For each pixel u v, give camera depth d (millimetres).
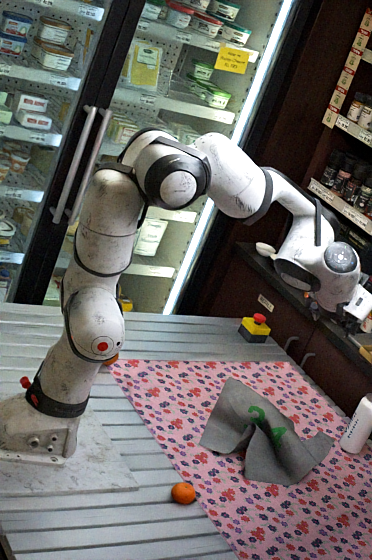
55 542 1455
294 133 2897
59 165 2508
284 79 2830
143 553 1504
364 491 1945
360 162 2848
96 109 2414
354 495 1916
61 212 2507
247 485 1828
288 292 2673
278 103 2840
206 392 2173
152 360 2240
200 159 1500
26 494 1546
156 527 1591
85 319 1529
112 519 1572
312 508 1815
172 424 1973
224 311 2972
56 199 2552
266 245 2949
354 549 1707
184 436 1940
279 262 1706
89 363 1586
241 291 2909
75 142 2499
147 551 1513
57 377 1622
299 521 1753
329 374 2487
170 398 2085
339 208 2801
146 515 1617
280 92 2839
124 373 2126
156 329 2423
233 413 2015
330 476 1967
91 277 1616
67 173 2531
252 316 2838
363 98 2811
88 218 1528
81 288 1613
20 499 1536
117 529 1548
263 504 1775
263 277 2790
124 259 1560
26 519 1488
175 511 1660
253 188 1576
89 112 2417
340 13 2769
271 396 2265
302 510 1796
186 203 1488
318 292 1740
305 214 1733
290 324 2671
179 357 2309
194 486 1763
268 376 2373
